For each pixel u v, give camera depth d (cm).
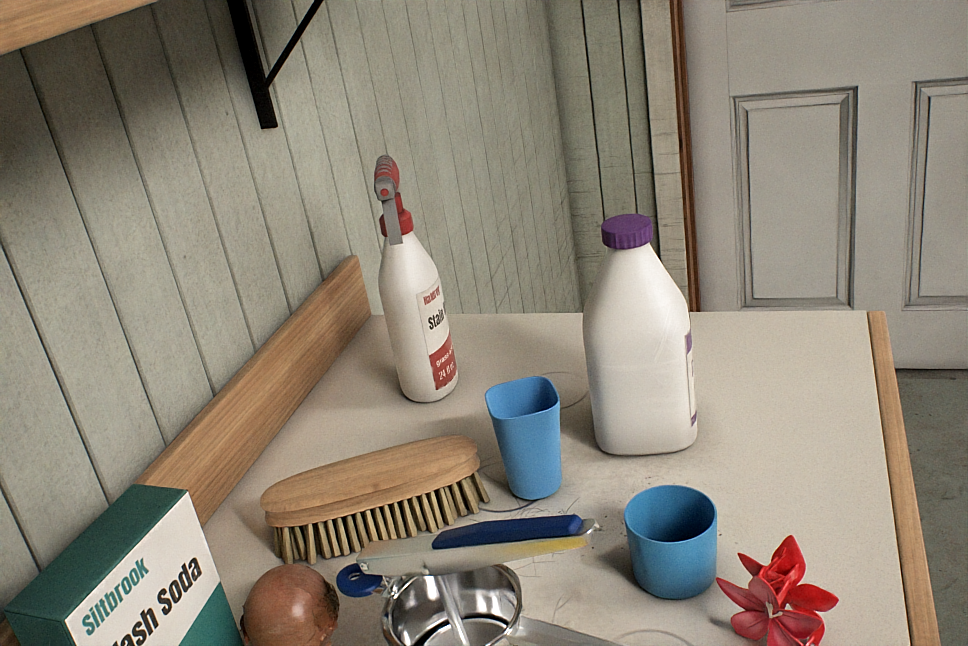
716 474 87.5
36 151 75.2
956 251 237.7
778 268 252.9
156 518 65.8
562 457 93.6
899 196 235.1
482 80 181.5
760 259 253.1
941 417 236.5
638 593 75.8
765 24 225.0
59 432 77.3
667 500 78.1
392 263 101.0
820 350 103.5
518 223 204.1
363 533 85.2
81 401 79.6
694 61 233.6
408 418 104.5
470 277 174.0
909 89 222.9
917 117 226.4
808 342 105.4
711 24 228.4
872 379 97.0
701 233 254.2
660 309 85.2
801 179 240.0
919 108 225.3
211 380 97.5
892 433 88.6
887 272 245.0
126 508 67.5
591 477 90.0
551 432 84.5
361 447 100.9
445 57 162.4
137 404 86.4
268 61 108.4
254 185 105.9
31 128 74.7
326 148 121.7
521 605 65.3
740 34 227.7
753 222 248.9
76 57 79.4
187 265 93.6
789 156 238.2
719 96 235.9
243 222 103.1
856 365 99.8
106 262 82.6
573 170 245.0
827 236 245.1
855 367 99.5
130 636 63.4
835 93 229.1
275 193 109.5
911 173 232.9
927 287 244.0
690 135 240.2
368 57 133.5
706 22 228.5
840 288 251.3
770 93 232.7
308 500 82.8
